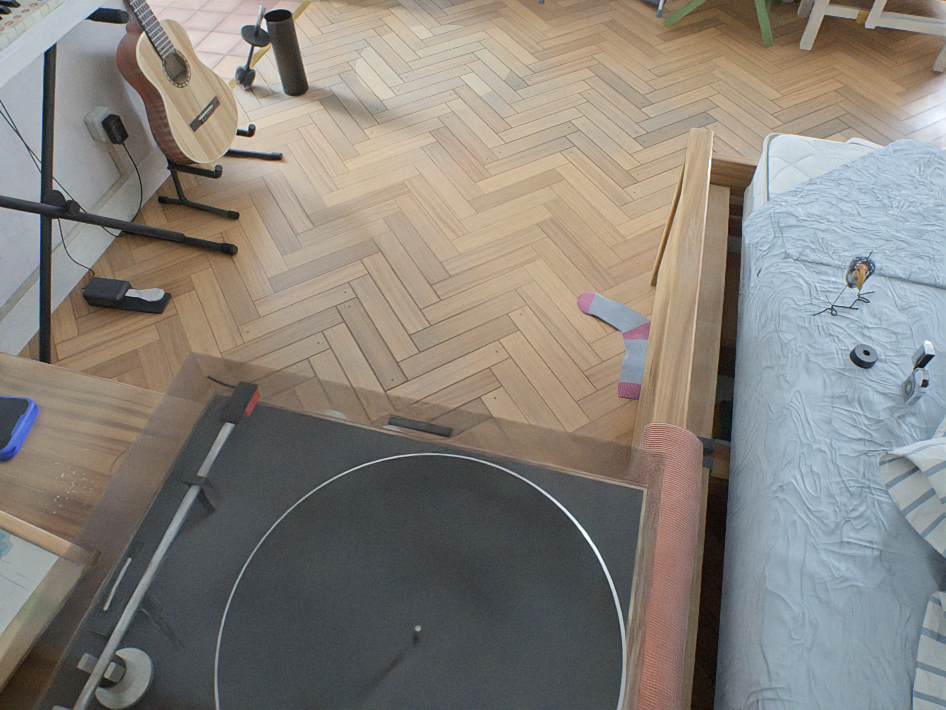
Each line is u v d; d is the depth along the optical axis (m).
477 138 2.216
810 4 2.660
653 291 1.788
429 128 2.255
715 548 1.357
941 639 0.716
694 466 0.957
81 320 1.761
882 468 0.799
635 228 1.938
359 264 1.868
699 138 1.424
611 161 2.130
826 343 0.990
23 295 1.681
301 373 1.643
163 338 1.718
